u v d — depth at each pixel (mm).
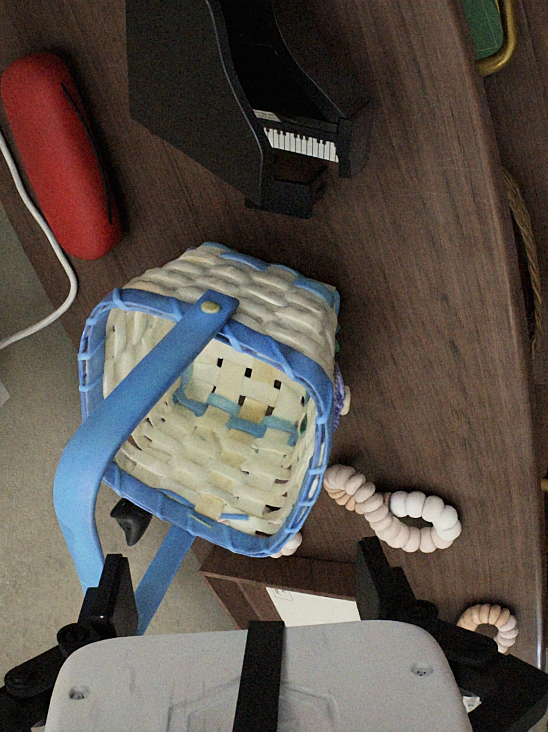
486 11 732
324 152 312
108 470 454
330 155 312
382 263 396
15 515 561
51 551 597
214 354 499
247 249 434
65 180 410
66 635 180
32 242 524
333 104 265
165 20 241
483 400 427
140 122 295
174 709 134
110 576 207
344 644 154
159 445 484
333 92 268
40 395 590
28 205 490
